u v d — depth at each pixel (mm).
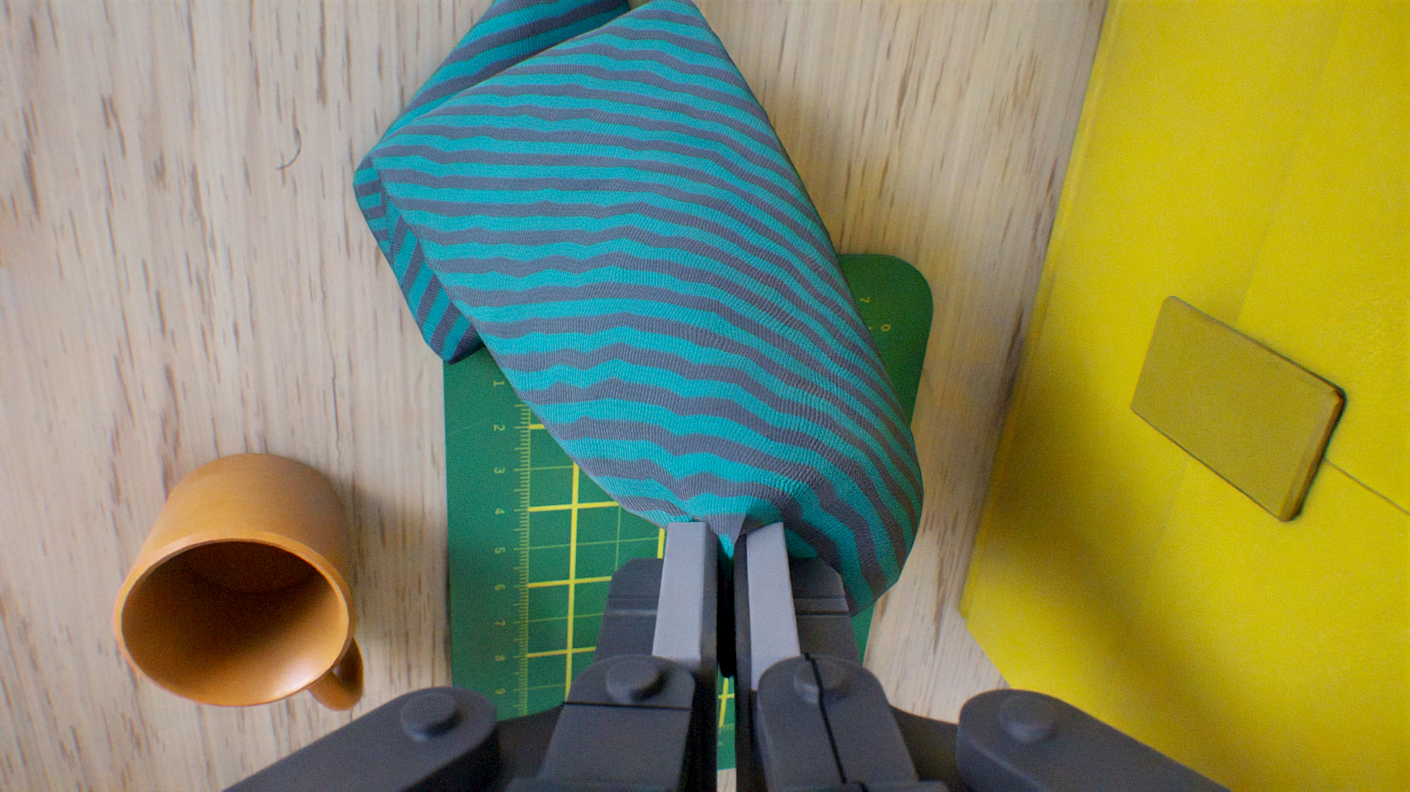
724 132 189
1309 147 196
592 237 176
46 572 257
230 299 238
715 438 142
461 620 291
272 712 294
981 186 274
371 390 257
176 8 209
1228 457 213
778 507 136
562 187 187
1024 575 304
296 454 260
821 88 251
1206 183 229
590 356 162
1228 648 220
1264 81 212
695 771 100
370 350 252
